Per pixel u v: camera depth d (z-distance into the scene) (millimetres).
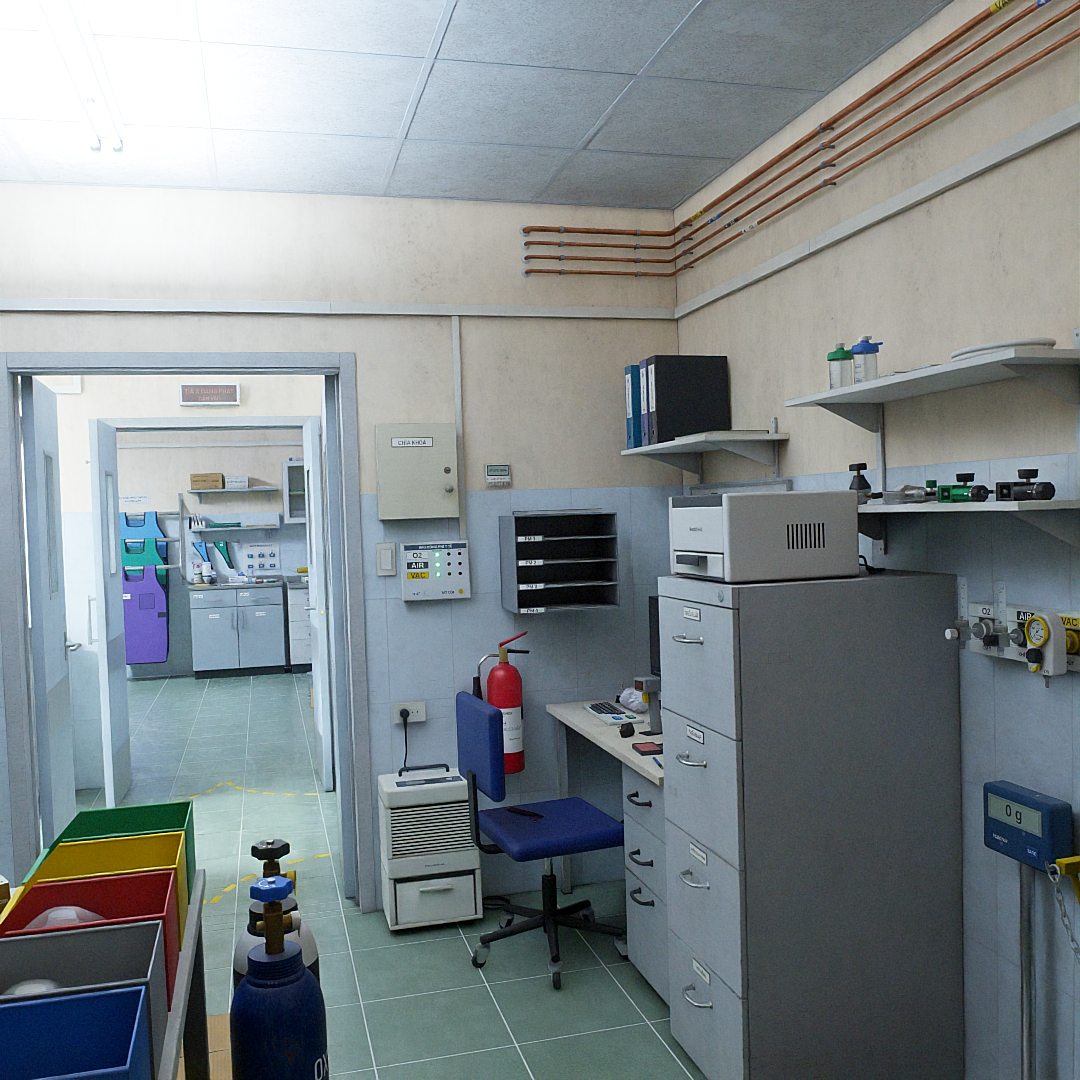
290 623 10003
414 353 3938
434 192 3878
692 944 2706
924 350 2657
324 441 4336
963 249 2491
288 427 6191
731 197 3693
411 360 3935
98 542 5341
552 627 4095
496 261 4015
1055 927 2271
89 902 1401
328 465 4016
